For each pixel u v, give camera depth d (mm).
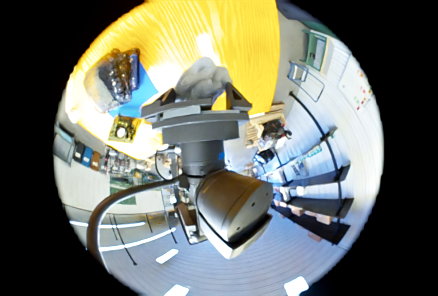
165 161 2520
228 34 117
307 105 1097
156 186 62
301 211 1352
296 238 950
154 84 261
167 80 276
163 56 155
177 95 111
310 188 1451
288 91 1193
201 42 148
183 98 120
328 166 790
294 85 1009
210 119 78
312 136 1276
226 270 702
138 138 523
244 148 3527
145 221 5232
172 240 2827
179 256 1401
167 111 76
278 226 2502
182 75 94
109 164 704
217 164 94
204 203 58
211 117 78
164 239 2730
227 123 84
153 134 489
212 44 166
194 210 110
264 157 3762
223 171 82
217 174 77
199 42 146
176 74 267
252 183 51
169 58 177
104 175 1041
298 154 2049
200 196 66
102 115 157
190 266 863
